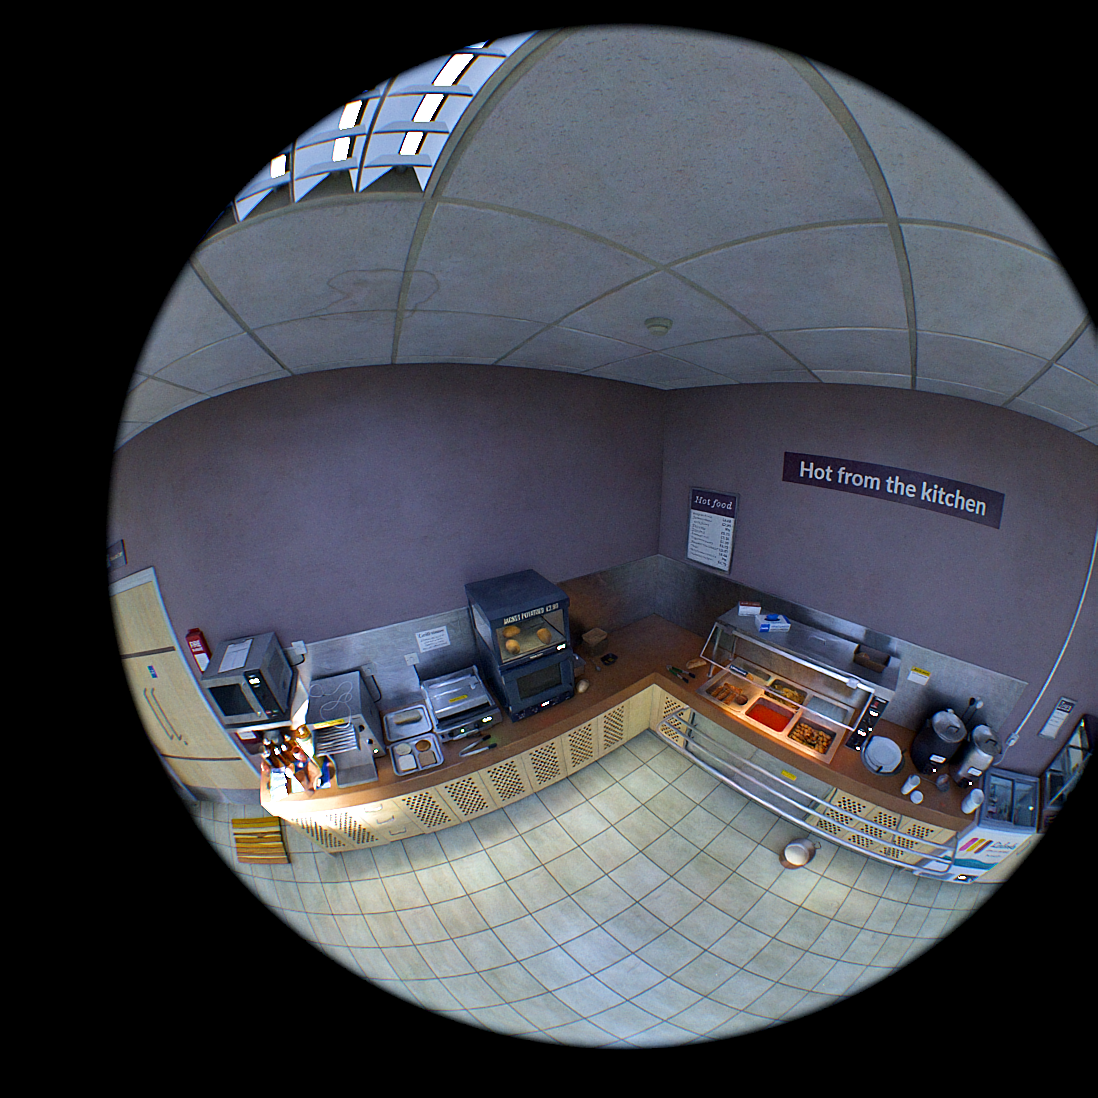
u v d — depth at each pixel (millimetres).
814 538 1853
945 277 271
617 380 2237
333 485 1196
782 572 2068
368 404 1224
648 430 2557
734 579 2391
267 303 282
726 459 2271
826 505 1756
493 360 1526
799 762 1396
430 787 1243
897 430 1310
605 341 1317
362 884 590
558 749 1860
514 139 173
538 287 747
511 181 281
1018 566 772
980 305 264
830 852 1124
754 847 1364
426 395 1429
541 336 1211
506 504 1922
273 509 960
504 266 596
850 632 1704
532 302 852
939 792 734
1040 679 511
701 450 2426
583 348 1424
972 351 488
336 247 270
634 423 2444
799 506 1902
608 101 112
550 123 151
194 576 546
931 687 1224
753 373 1698
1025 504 709
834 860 1041
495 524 1903
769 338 1088
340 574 1299
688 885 1141
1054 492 509
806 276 550
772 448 1974
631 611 2921
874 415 1399
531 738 1624
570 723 1812
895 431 1321
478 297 754
